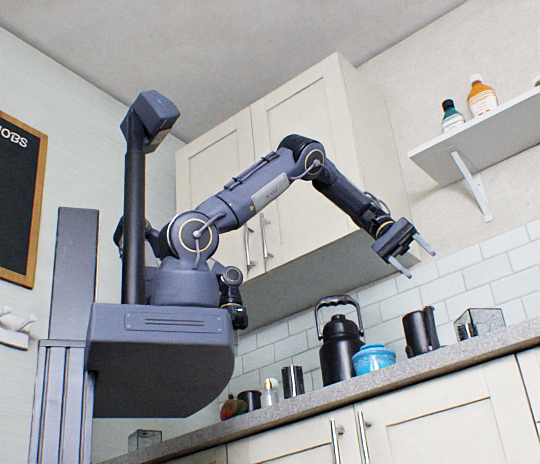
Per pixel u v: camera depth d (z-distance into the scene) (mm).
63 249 1524
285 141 1587
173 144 3072
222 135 2685
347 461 1555
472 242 2217
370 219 1703
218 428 1775
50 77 2605
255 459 1717
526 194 2159
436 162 2227
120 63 2702
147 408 1616
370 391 1547
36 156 2368
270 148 2485
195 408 1647
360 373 1680
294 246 2238
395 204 2317
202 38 2630
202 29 2593
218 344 1332
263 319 2594
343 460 1562
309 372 2429
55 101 2576
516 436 1344
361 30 2666
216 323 1350
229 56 2721
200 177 2691
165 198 2876
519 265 2080
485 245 2175
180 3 2482
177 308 1345
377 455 1514
